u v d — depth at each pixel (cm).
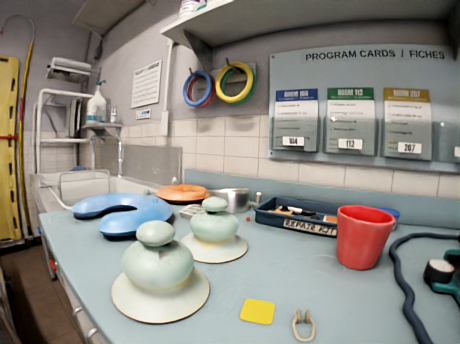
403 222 44.8
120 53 132.7
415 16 36.6
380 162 49.2
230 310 21.0
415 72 40.6
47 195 64.6
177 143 96.8
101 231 35.4
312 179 62.5
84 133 178.4
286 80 64.2
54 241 30.7
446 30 32.8
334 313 19.0
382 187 49.9
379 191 50.4
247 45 73.2
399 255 29.5
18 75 125.1
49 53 146.8
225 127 80.8
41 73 144.7
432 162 39.9
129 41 125.2
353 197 53.8
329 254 34.0
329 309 19.8
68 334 70.4
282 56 64.2
